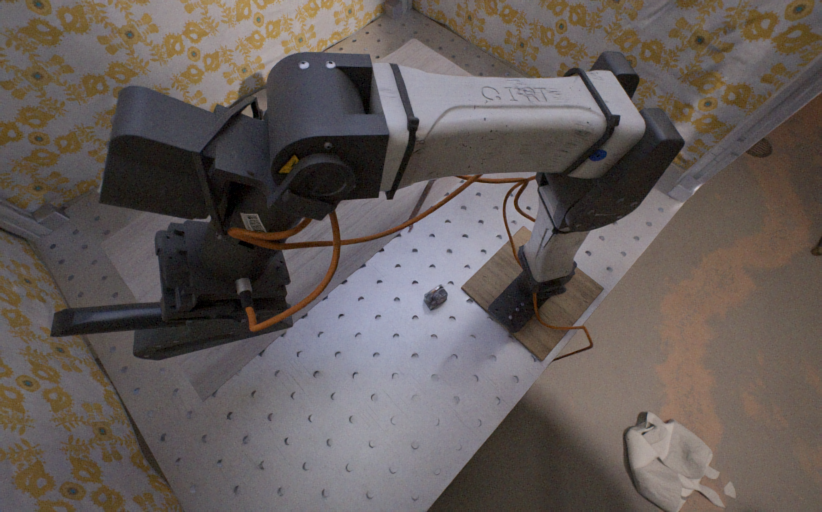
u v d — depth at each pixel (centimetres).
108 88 69.8
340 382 61.4
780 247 166.1
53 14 57.8
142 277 70.6
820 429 134.0
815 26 51.2
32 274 66.5
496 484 128.9
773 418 135.9
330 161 17.9
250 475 55.8
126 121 16.8
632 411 138.1
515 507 125.9
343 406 59.7
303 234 73.9
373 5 101.0
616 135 22.7
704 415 136.9
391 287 68.6
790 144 191.8
